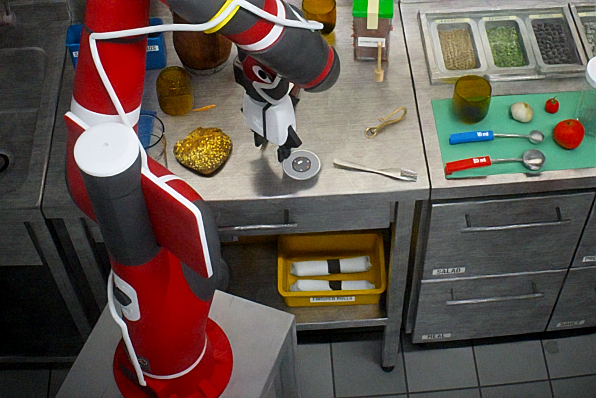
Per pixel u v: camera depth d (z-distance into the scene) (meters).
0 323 2.379
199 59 1.989
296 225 1.867
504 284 2.188
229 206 1.826
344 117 1.957
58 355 2.318
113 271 1.292
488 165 1.836
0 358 2.311
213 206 1.823
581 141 1.863
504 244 2.056
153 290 1.301
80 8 2.142
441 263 2.094
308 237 2.350
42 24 2.164
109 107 1.348
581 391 2.440
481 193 1.853
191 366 1.462
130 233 1.197
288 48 1.332
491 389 2.455
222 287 2.321
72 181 1.403
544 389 2.449
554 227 2.022
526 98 1.989
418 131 1.929
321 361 2.525
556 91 2.003
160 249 1.271
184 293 1.334
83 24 1.308
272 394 2.454
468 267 2.116
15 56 2.123
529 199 1.934
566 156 1.877
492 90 2.007
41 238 1.911
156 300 1.318
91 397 1.512
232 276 2.276
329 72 1.492
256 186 1.834
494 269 2.132
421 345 2.548
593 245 2.093
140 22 1.322
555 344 2.546
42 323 2.383
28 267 2.505
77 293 2.096
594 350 2.527
